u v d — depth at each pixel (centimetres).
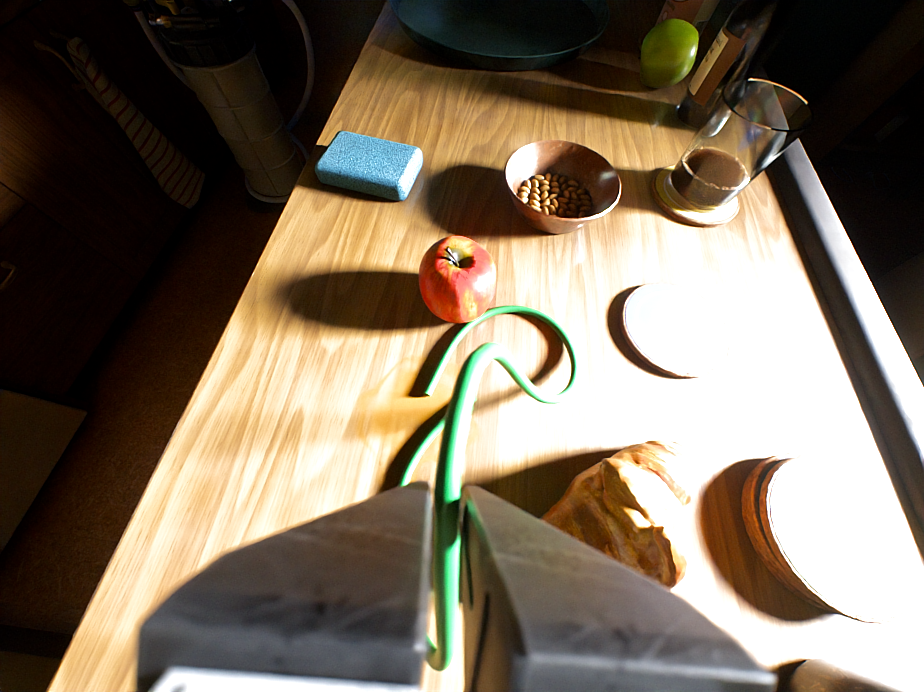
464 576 6.8
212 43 103.8
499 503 7.8
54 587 92.9
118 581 20.4
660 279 32.2
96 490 103.6
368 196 35.3
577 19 53.6
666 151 40.7
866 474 25.0
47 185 95.0
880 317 29.8
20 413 92.5
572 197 35.0
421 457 24.2
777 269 33.3
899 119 168.8
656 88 46.6
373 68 45.8
